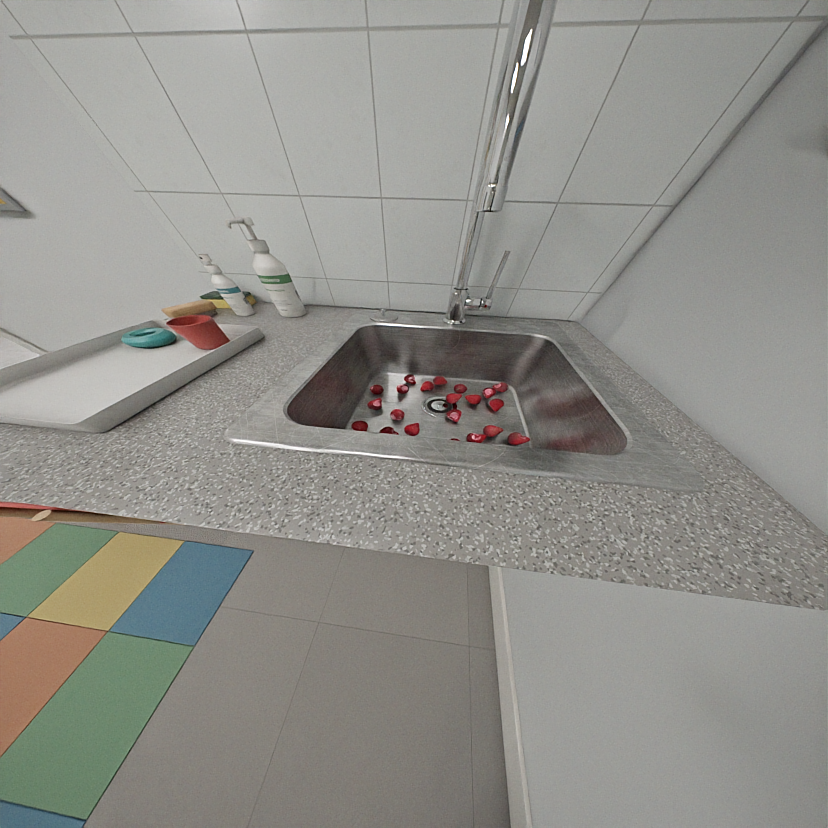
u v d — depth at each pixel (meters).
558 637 0.422
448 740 0.526
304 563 0.786
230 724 0.535
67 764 0.489
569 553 0.148
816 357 0.187
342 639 0.647
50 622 0.655
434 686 0.586
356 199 0.358
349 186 0.345
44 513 0.441
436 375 0.570
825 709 0.159
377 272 0.457
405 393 0.520
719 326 0.255
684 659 0.238
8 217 0.451
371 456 0.202
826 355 0.182
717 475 0.198
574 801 0.336
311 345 0.376
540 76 0.247
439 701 0.568
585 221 0.350
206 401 0.258
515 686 0.532
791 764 0.168
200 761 0.498
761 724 0.184
